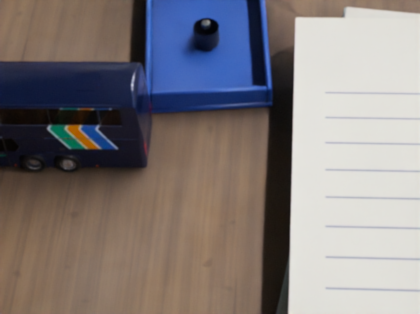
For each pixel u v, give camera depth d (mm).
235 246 550
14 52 648
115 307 530
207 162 586
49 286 540
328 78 592
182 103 605
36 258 551
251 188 574
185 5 662
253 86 599
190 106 608
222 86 617
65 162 579
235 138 597
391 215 531
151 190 576
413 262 513
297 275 511
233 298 530
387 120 571
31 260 550
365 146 560
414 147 558
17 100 551
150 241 555
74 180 583
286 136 596
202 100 604
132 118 551
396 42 608
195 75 623
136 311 528
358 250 519
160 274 541
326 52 605
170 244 553
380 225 527
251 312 525
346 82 590
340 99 582
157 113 611
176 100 603
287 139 594
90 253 551
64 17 666
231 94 601
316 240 523
